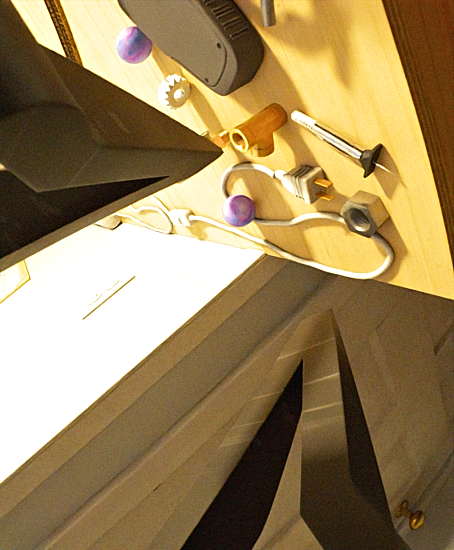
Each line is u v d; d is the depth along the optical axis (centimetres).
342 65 21.0
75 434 39.1
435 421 86.5
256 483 8.0
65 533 40.0
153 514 47.9
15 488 36.6
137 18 28.1
